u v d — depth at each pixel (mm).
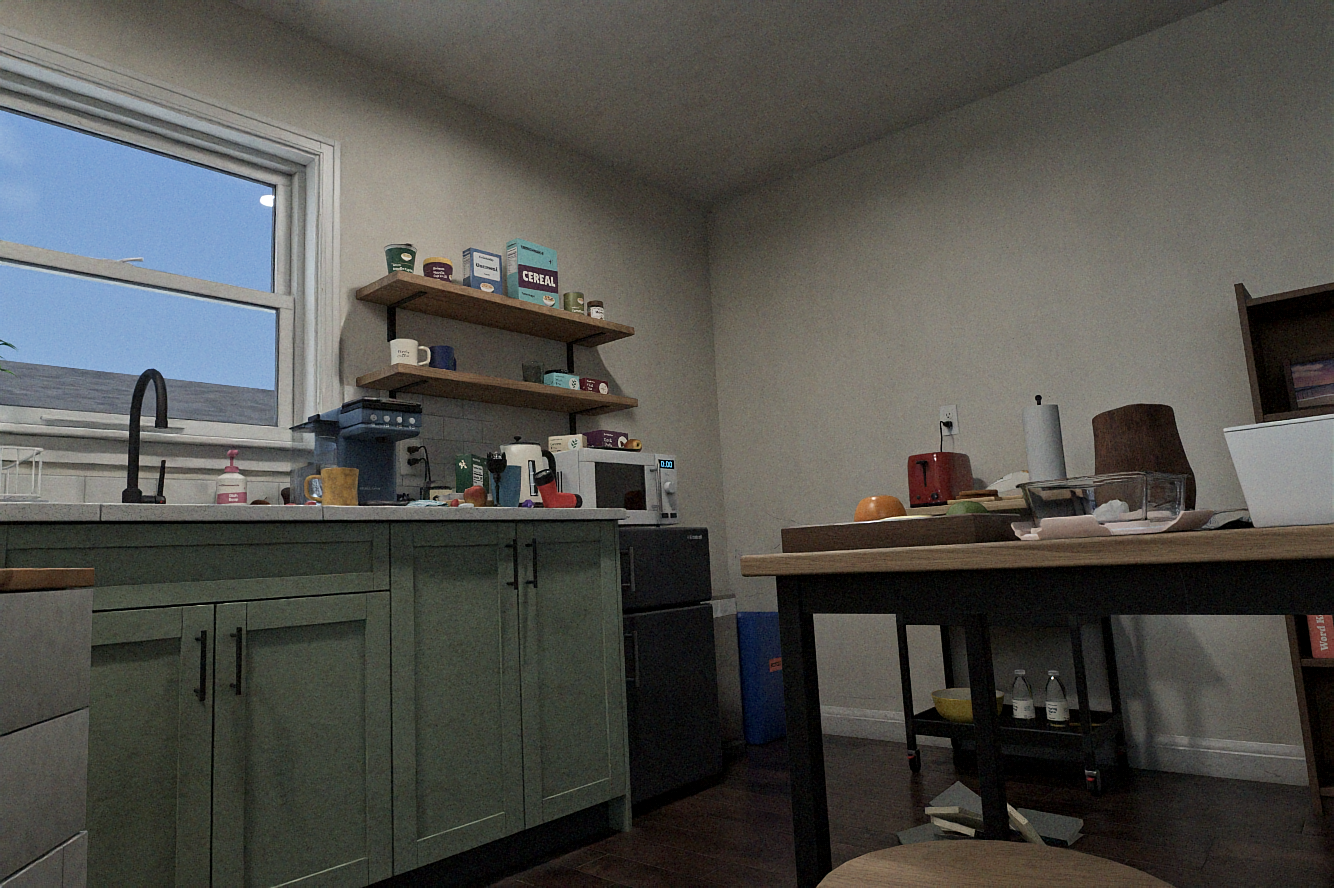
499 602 2104
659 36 2696
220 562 1627
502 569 2123
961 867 782
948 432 3174
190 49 2312
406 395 2673
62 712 829
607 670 2347
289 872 1645
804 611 1065
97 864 1412
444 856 1894
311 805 1695
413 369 2430
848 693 3382
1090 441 2843
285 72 2517
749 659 3313
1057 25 2744
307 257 2542
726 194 3921
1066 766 2736
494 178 3086
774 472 3698
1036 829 2109
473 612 2050
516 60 2783
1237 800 2294
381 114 2754
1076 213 2924
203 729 1557
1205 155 2670
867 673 3333
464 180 2979
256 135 2423
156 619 1524
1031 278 3012
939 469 2850
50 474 1931
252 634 1654
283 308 2493
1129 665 2716
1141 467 1159
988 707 1481
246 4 2432
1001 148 3118
